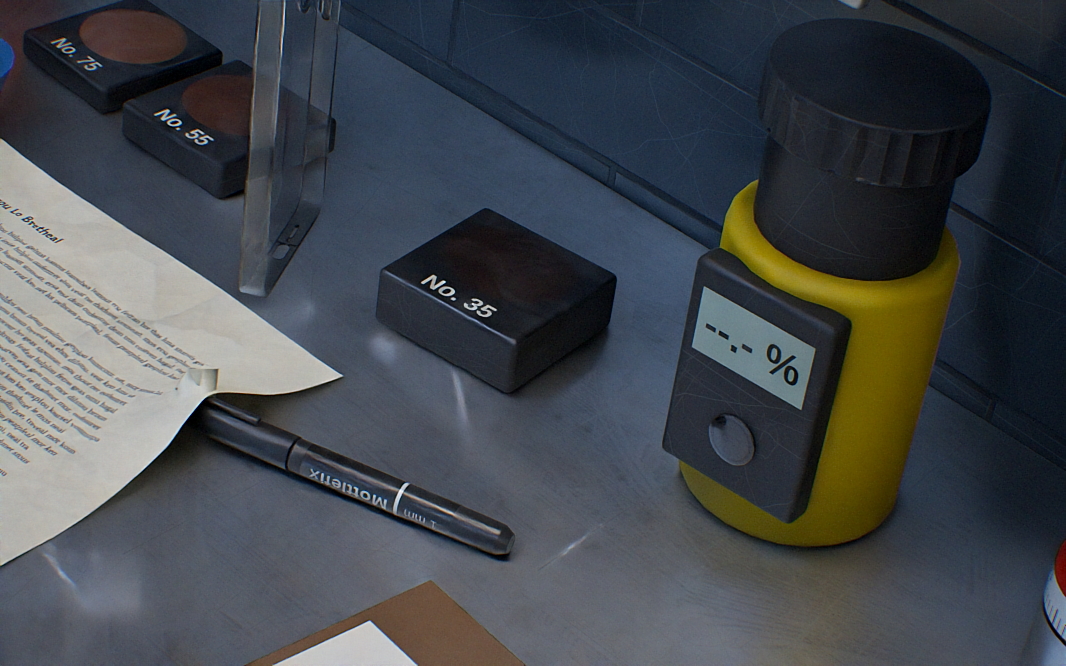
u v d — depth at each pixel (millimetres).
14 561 785
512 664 769
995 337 906
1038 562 851
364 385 892
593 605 804
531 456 869
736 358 800
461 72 1081
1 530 796
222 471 839
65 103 1039
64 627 761
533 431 881
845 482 823
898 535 855
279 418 869
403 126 1056
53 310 907
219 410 845
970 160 766
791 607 815
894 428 819
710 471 830
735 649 793
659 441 885
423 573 807
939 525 862
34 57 1062
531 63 1045
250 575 795
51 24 1070
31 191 975
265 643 768
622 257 988
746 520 838
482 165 1036
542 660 778
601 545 831
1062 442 899
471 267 921
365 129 1050
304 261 957
